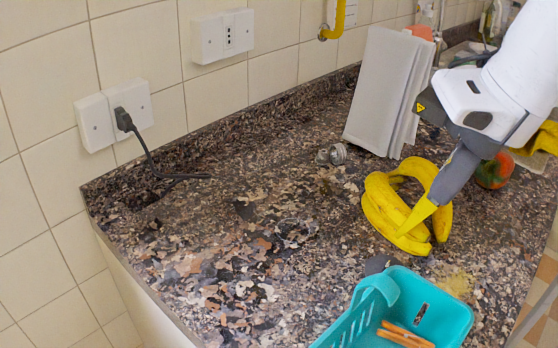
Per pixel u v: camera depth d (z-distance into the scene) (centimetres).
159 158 66.5
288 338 44.4
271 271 52.7
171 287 49.9
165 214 61.2
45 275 59.6
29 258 55.8
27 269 56.2
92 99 52.0
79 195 59.2
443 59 124.1
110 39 51.5
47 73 46.5
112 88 54.8
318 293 49.8
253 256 54.8
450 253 55.0
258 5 69.2
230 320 46.3
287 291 50.1
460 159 38.6
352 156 75.0
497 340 42.2
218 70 70.0
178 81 64.5
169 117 66.6
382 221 56.6
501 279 50.4
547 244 171.9
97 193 59.7
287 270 52.9
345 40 94.7
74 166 56.3
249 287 50.5
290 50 81.6
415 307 42.5
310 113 88.3
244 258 54.5
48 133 50.5
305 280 51.5
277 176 69.5
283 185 67.6
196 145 71.7
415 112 42.7
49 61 45.9
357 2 90.9
